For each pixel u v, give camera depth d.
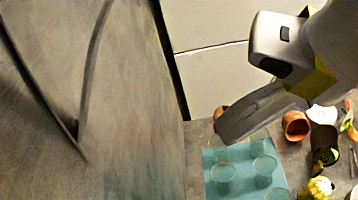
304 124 0.665
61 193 0.138
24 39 0.121
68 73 0.180
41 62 0.138
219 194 0.603
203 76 0.795
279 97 0.229
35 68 0.131
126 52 0.346
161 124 0.493
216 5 0.641
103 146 0.219
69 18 0.190
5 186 0.092
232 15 0.660
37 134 0.129
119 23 0.333
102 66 0.251
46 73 0.142
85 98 0.143
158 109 0.492
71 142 0.167
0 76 0.103
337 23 0.155
